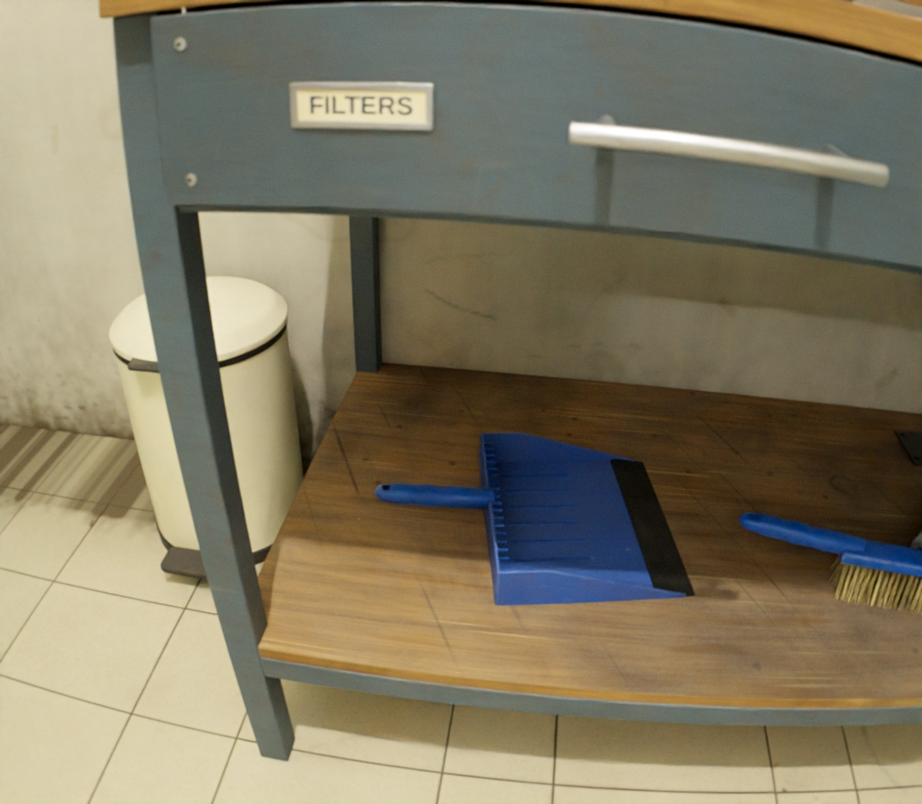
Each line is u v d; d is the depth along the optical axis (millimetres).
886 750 842
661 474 989
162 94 416
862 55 354
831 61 359
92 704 881
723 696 681
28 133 1073
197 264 521
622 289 1117
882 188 394
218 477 600
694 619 769
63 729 840
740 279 1082
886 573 768
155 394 946
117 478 1297
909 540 873
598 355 1183
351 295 1178
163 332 529
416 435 1050
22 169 1110
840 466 1012
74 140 1075
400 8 378
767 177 403
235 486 638
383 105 409
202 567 1057
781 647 732
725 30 361
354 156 428
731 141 356
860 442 1066
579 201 428
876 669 699
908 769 812
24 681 896
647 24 366
